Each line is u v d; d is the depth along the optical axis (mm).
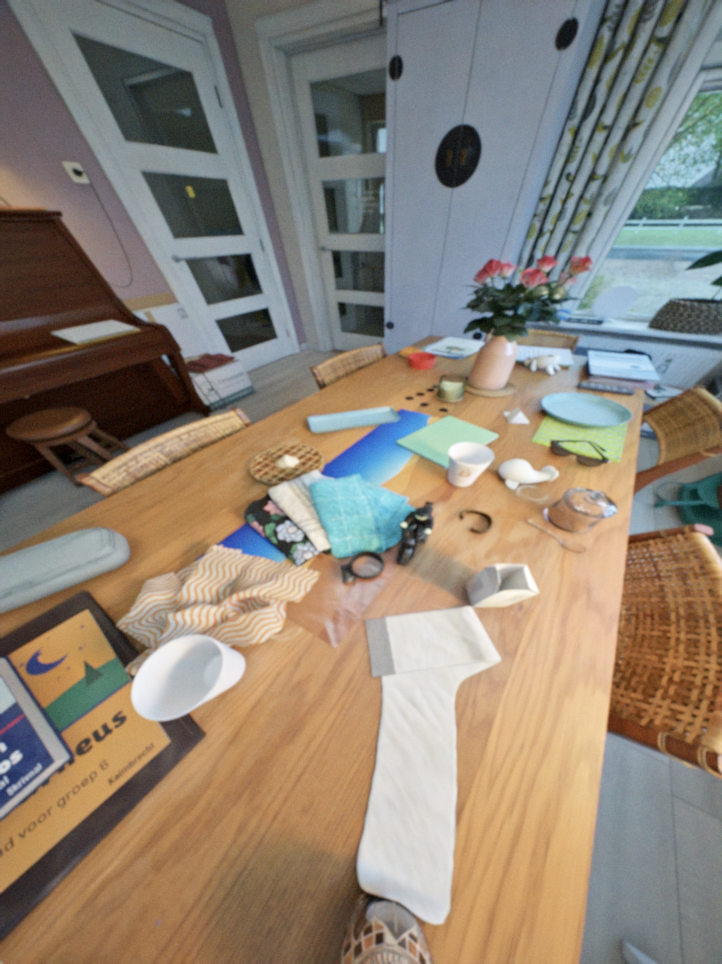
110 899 258
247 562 507
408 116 1378
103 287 1464
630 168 1446
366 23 1450
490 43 1137
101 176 1519
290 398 2418
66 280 1352
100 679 371
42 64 1243
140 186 1653
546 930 245
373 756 325
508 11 1071
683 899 631
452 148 1397
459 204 1546
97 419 1706
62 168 1409
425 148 1437
